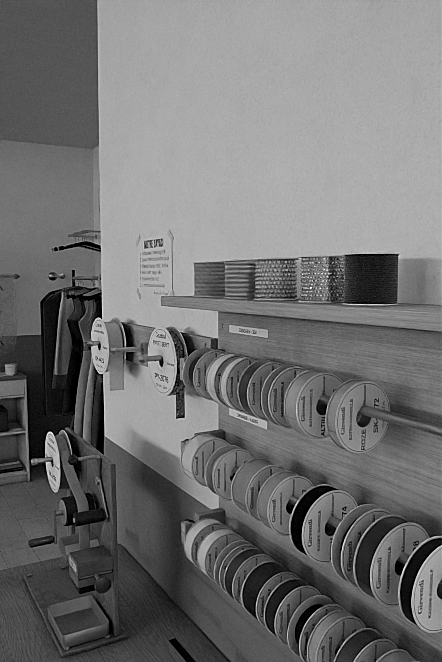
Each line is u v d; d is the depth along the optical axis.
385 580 0.672
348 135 0.852
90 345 1.577
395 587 0.681
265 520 0.860
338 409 0.708
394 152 0.778
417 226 0.751
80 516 1.253
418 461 0.744
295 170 0.964
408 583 0.615
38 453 5.418
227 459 0.995
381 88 0.792
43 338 4.849
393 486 0.783
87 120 4.457
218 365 0.976
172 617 1.391
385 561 0.669
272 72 1.005
